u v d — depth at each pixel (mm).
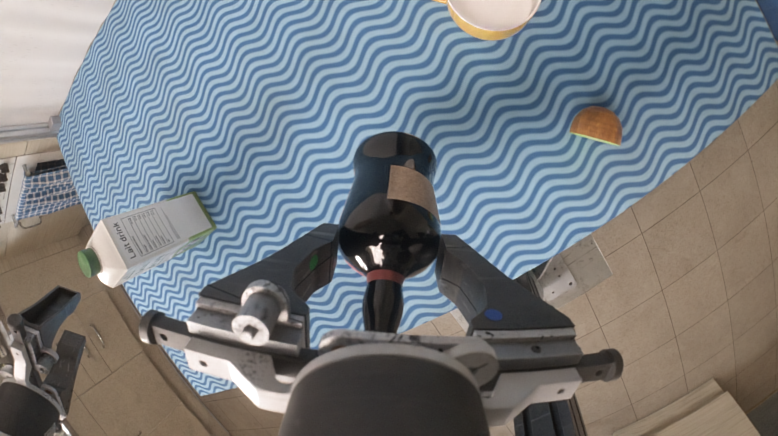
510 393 79
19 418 104
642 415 1002
